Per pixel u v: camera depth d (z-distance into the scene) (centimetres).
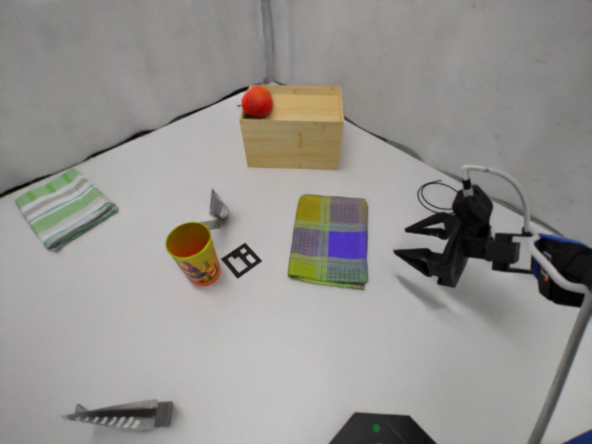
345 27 78.6
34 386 48.7
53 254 64.8
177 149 87.1
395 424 43.9
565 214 63.8
